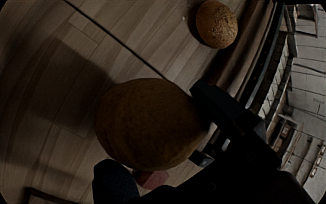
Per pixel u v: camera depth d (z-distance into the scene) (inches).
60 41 5.05
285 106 135.31
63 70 5.48
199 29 7.81
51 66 5.14
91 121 6.75
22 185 5.19
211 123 9.96
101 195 3.54
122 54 6.64
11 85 4.28
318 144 101.61
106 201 3.36
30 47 4.39
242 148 2.17
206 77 9.75
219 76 9.20
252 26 9.78
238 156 2.14
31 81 4.80
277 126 145.94
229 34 7.79
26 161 5.25
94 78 6.30
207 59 9.37
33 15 3.91
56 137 5.98
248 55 10.30
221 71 9.25
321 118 107.89
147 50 7.20
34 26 4.20
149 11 6.60
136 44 6.83
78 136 6.57
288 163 119.26
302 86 99.76
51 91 5.41
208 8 7.22
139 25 6.60
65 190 6.76
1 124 4.24
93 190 3.79
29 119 5.08
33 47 4.47
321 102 90.77
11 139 4.65
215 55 9.65
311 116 119.57
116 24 6.06
